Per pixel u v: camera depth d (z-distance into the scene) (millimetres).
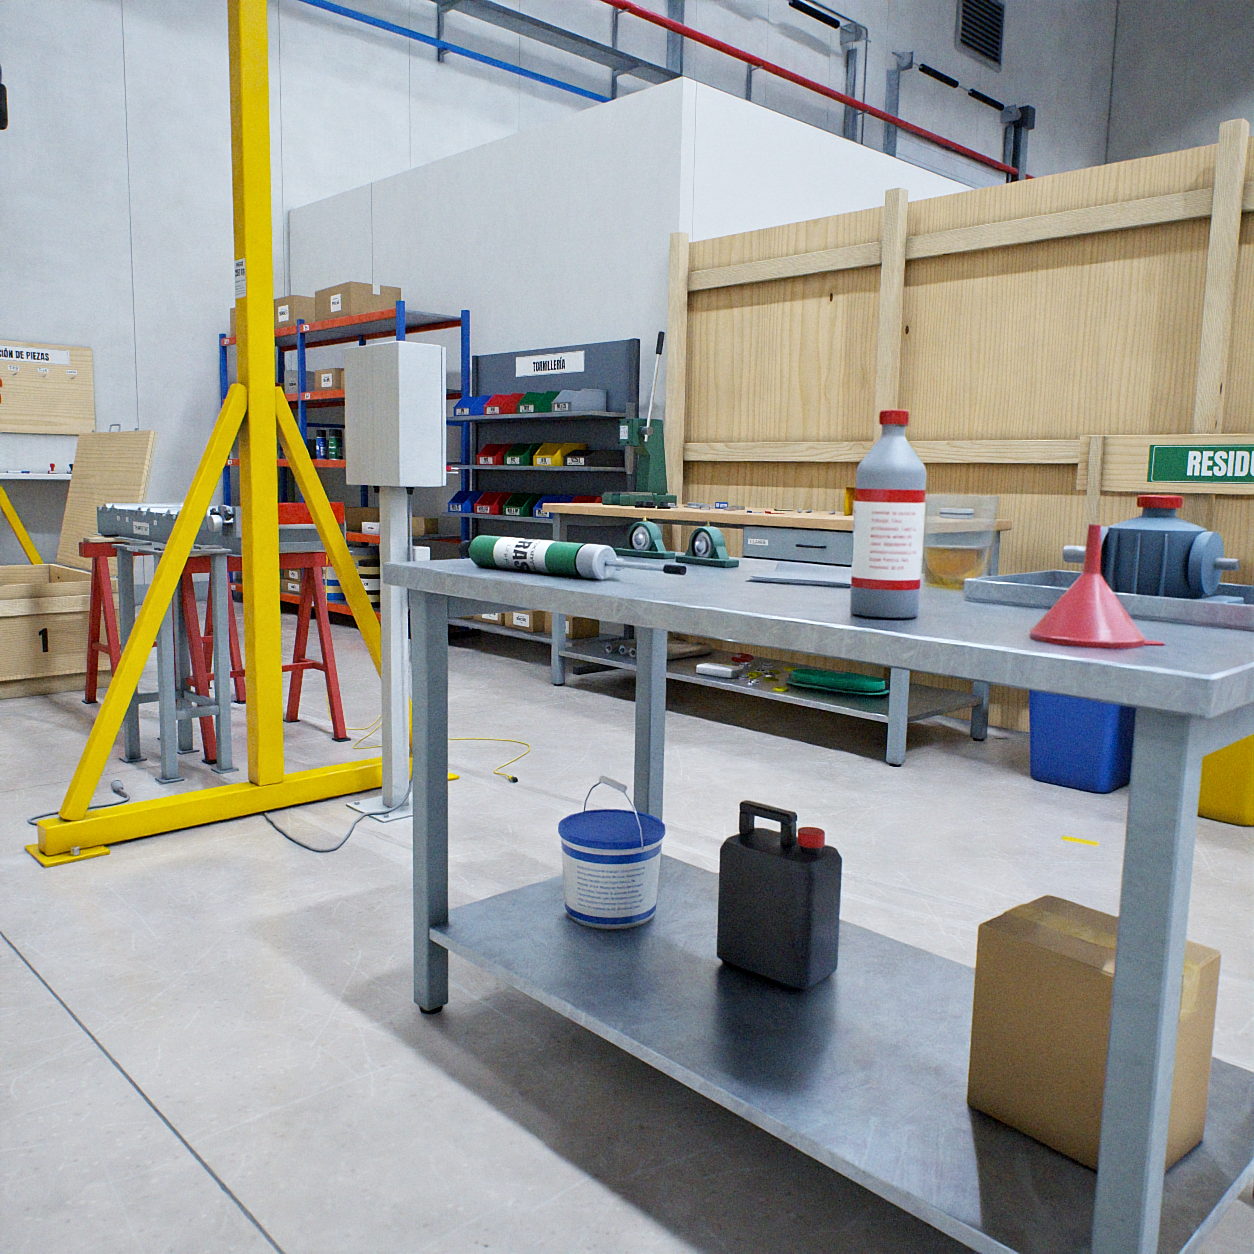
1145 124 17424
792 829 1839
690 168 5531
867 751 4130
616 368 5725
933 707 4085
